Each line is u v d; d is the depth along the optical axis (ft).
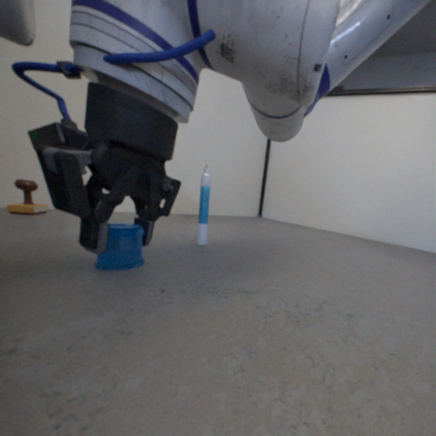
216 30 0.563
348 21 0.906
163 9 0.540
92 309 0.508
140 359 0.389
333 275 1.134
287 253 1.474
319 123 3.748
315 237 2.644
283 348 0.486
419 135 3.193
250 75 0.661
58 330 0.424
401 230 3.469
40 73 1.399
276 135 1.172
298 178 4.045
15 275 0.599
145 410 0.304
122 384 0.336
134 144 0.624
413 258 2.283
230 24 0.548
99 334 0.432
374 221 3.614
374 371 0.462
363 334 0.603
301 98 0.696
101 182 0.648
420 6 1.015
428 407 0.392
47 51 1.405
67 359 0.363
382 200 3.519
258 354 0.453
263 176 4.264
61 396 0.303
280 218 4.316
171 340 0.450
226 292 0.718
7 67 1.279
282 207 4.264
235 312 0.603
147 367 0.375
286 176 4.137
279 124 1.013
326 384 0.405
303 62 0.589
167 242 1.223
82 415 0.284
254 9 0.525
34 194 1.492
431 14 4.430
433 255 2.898
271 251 1.451
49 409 0.284
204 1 0.523
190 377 0.369
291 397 0.364
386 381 0.439
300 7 0.522
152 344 0.430
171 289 0.673
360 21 0.915
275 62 0.601
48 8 1.371
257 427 0.307
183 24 0.567
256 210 4.338
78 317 0.472
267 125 1.052
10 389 0.301
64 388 0.315
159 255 0.976
